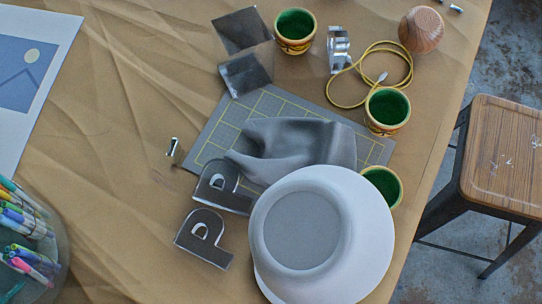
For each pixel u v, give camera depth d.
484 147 1.251
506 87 2.052
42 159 0.967
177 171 0.958
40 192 0.941
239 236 0.912
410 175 0.955
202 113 1.004
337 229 0.545
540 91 2.047
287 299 0.616
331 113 1.002
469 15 1.101
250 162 0.916
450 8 1.097
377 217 0.593
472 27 1.089
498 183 1.214
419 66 1.047
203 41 1.069
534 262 1.768
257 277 0.868
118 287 0.874
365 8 1.103
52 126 0.994
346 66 1.045
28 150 0.974
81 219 0.921
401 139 0.983
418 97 1.019
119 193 0.941
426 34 0.967
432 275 1.759
